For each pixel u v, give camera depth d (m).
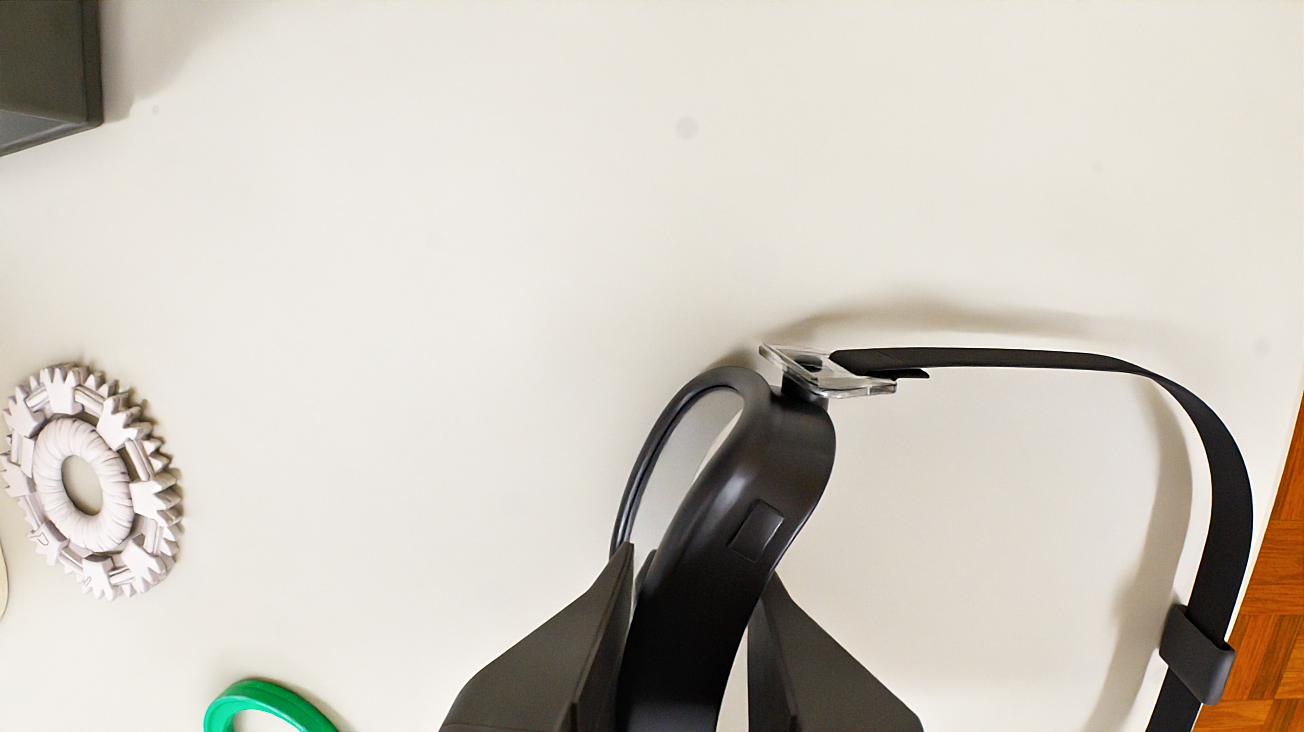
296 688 0.270
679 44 0.204
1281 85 0.179
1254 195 0.188
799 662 0.137
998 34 0.191
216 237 0.236
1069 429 0.210
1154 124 0.189
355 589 0.256
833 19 0.197
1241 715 0.955
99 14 0.227
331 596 0.258
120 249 0.243
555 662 0.136
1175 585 0.214
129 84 0.230
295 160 0.227
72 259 0.247
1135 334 0.202
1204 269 0.195
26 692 0.304
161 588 0.271
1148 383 0.204
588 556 0.240
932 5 0.192
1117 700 0.225
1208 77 0.183
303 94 0.222
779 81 0.203
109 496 0.255
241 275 0.238
